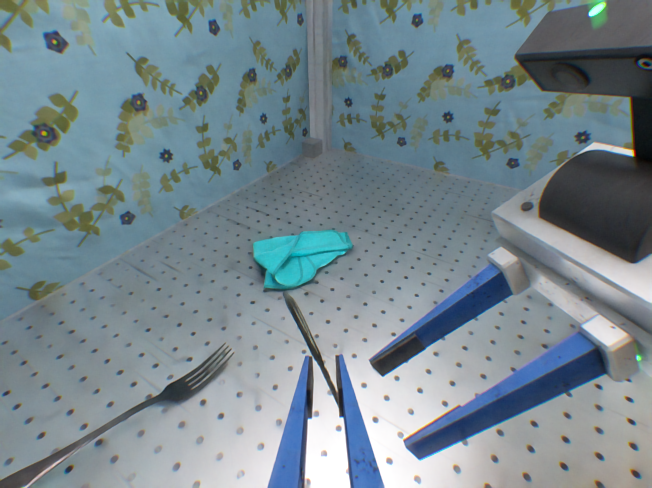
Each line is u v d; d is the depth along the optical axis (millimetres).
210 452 297
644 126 147
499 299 202
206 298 448
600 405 327
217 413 324
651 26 120
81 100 415
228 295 452
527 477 284
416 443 157
